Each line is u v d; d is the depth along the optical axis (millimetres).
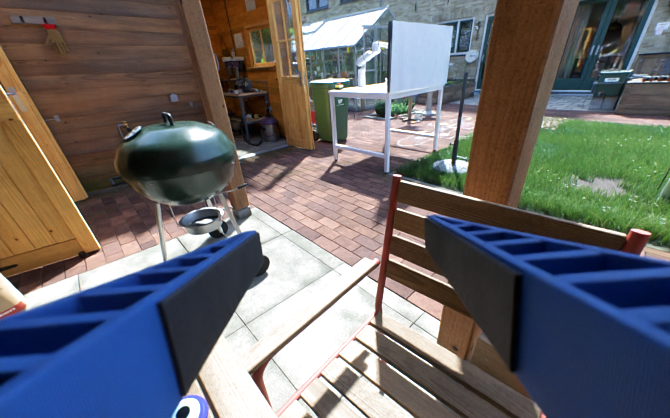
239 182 2285
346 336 1315
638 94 5069
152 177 1257
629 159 3045
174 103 3295
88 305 51
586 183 2680
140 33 2905
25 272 1889
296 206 2565
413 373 699
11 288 1519
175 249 2039
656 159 2979
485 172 720
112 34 2772
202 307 58
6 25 2350
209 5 5142
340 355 755
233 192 2277
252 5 4248
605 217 1962
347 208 2480
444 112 6599
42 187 1777
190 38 1754
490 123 668
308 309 622
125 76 2929
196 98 3435
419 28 2738
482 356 828
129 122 3068
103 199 2946
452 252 72
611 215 1951
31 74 2517
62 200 1854
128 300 51
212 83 1913
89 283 1751
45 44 2476
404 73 2785
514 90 609
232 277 74
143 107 3110
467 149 3789
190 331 53
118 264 1911
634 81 5160
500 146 671
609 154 3237
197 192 1389
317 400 654
